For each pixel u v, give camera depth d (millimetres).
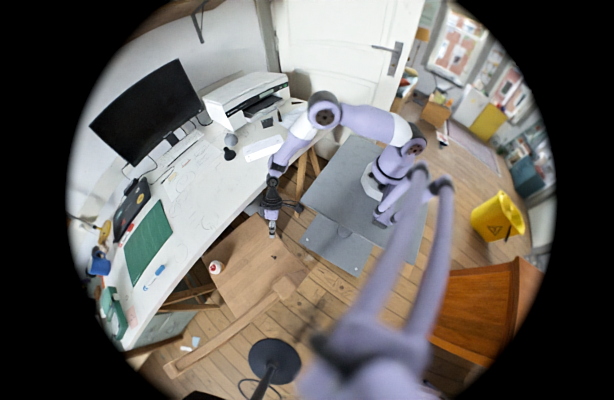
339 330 54
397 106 1533
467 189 1249
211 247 1034
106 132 216
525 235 838
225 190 423
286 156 333
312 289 895
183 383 406
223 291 512
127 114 263
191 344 624
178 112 450
